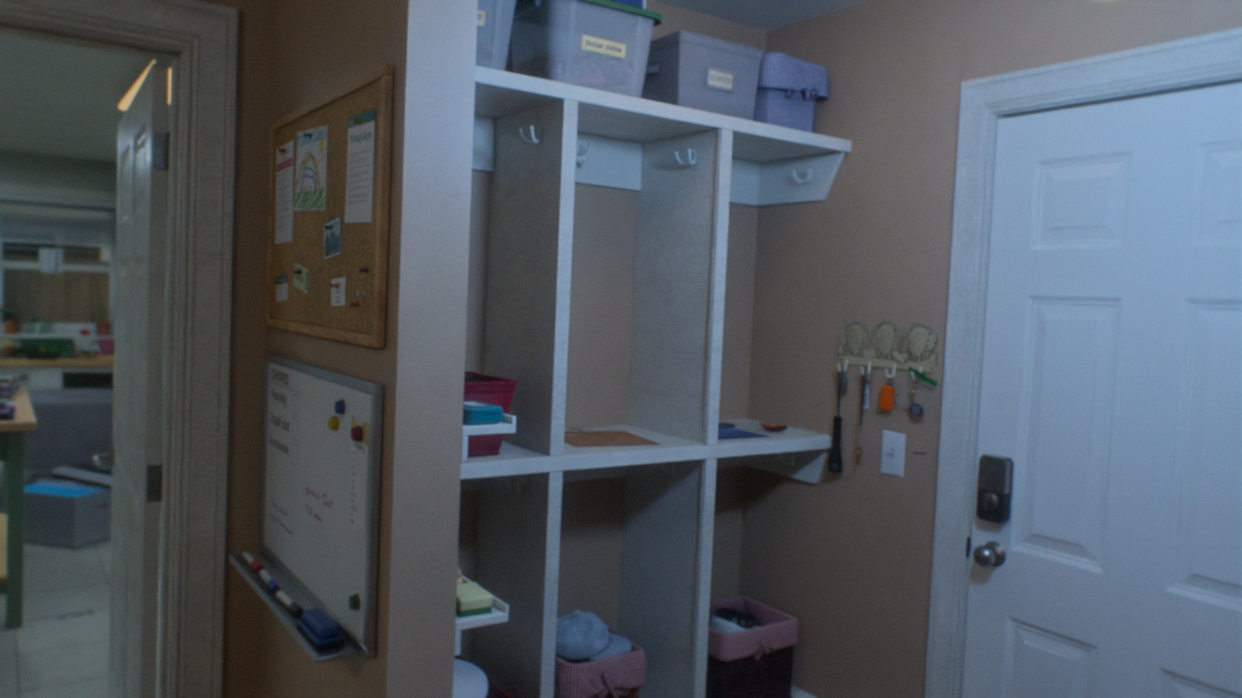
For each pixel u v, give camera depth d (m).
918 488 2.518
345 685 1.676
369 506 1.528
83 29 1.920
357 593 1.591
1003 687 2.305
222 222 2.089
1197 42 1.928
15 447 3.872
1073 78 2.152
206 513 2.111
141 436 2.232
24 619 4.016
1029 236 2.256
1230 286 1.890
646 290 2.724
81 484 5.439
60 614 4.094
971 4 2.396
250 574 1.953
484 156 2.452
